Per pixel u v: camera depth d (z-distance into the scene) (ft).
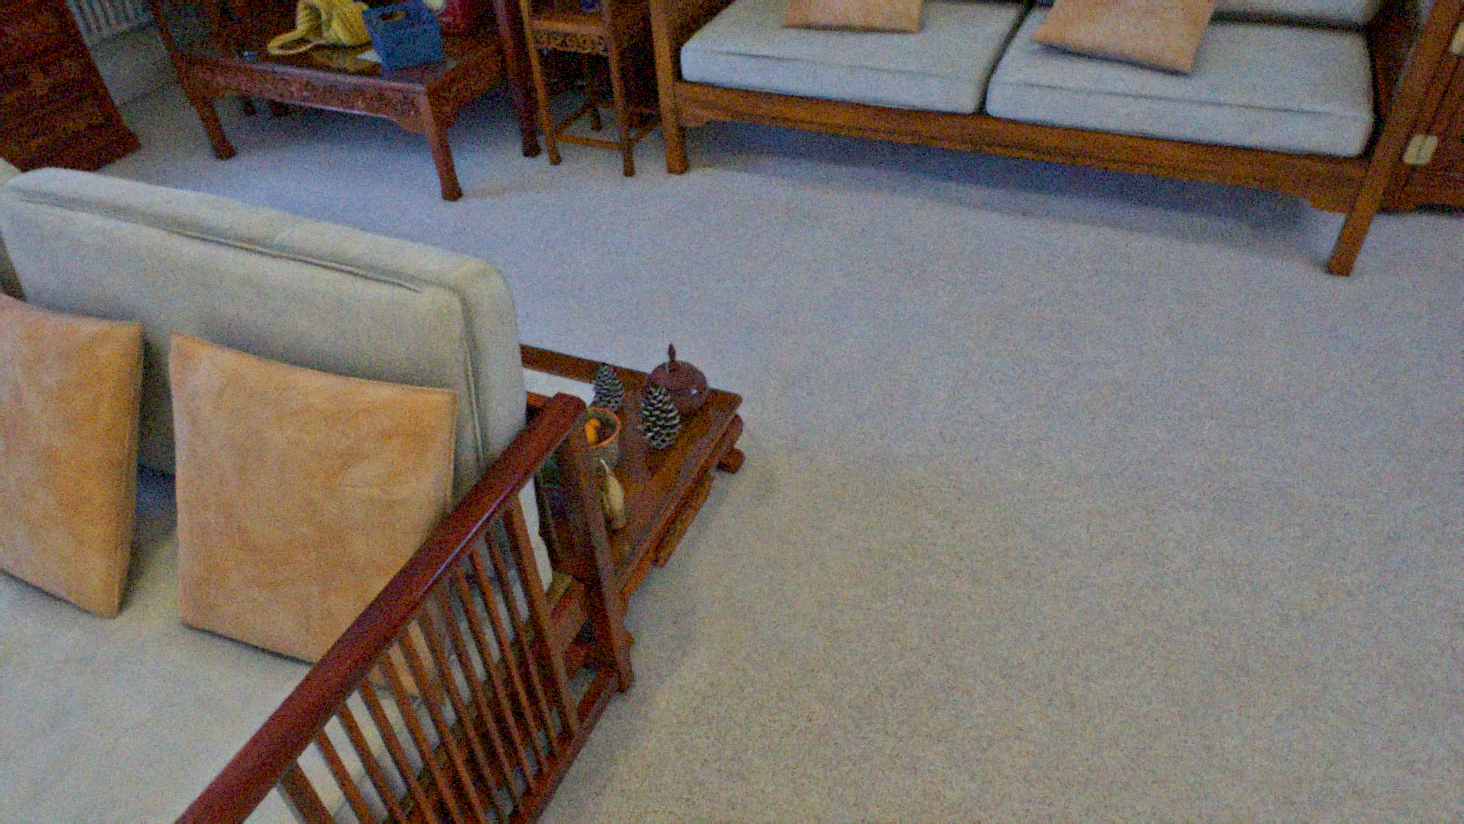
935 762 5.487
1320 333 8.291
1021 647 6.040
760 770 5.502
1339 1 9.200
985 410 7.750
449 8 10.940
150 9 12.531
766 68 9.922
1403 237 9.355
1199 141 8.741
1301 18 9.468
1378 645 5.935
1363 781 5.294
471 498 4.117
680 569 6.652
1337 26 9.424
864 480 7.218
